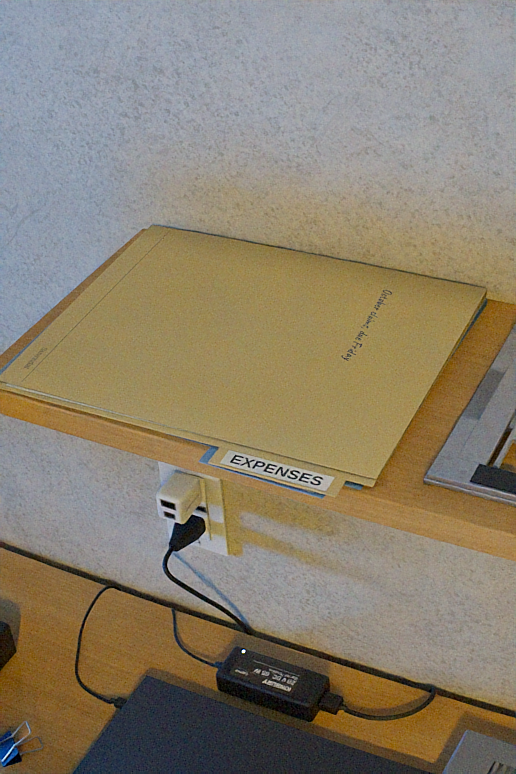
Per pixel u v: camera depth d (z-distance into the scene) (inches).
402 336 35.71
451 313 36.43
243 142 38.89
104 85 40.13
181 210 41.61
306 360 35.16
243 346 35.92
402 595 47.04
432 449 32.13
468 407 33.20
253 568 50.22
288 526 47.83
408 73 34.84
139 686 48.54
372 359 34.96
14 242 46.21
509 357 34.94
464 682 48.22
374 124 36.33
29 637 52.01
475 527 29.72
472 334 36.26
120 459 50.29
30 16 39.89
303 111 37.22
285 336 36.15
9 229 45.96
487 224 36.43
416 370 34.41
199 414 33.62
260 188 39.59
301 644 51.58
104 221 43.50
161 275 39.27
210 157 39.82
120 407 34.12
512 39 32.71
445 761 45.40
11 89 42.07
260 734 46.22
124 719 47.17
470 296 37.06
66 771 46.06
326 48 35.61
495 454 31.79
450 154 35.70
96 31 39.04
